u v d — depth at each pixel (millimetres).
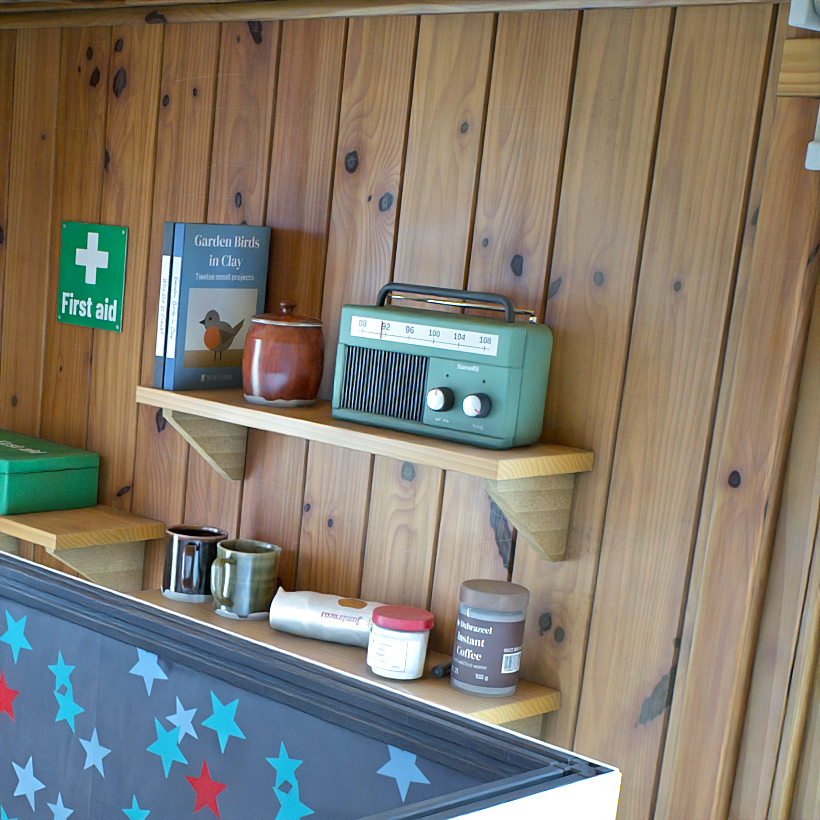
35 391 2634
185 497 2400
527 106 1888
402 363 1909
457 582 2039
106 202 2455
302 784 1373
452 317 1858
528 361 1821
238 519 2320
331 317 2146
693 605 1799
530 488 1845
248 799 1425
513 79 1898
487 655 1885
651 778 1862
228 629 2112
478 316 1899
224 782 1446
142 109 2374
